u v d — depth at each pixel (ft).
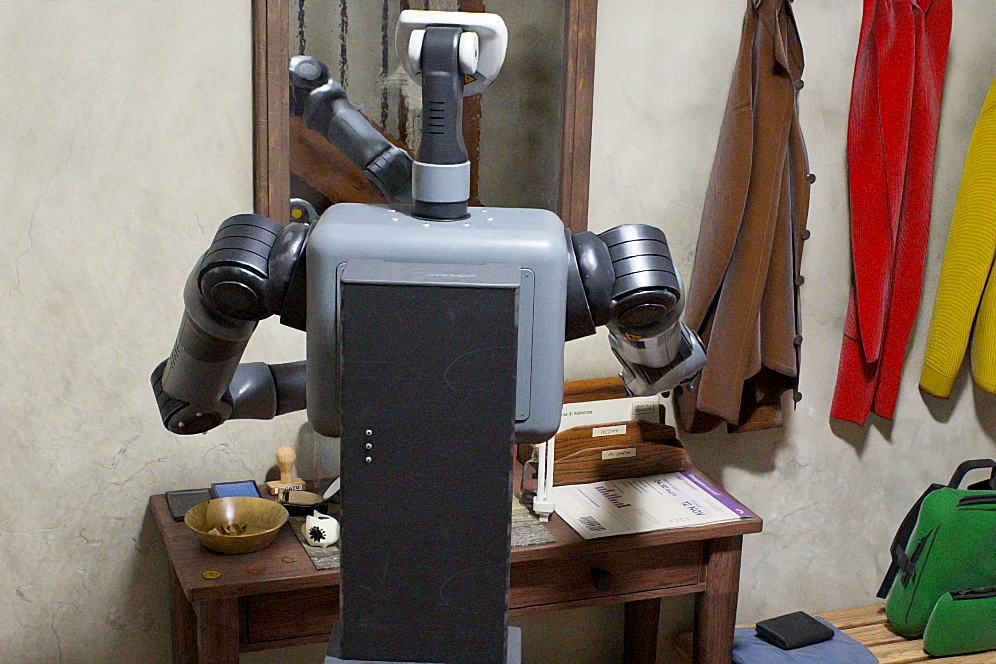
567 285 5.926
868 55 9.103
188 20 8.017
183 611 8.586
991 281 9.650
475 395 5.488
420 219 5.914
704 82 9.069
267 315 6.155
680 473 9.100
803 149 8.888
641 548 8.455
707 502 8.695
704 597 8.696
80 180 8.046
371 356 5.455
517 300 5.399
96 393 8.363
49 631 8.627
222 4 8.051
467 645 5.745
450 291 5.389
